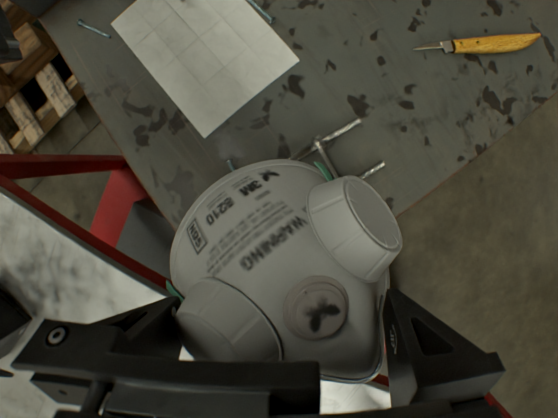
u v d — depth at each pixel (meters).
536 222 1.147
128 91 0.292
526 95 0.314
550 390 1.317
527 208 1.134
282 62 0.297
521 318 1.221
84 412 0.056
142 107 0.296
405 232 1.116
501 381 1.277
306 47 0.296
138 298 0.360
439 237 1.127
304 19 0.291
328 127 0.310
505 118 0.317
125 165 0.894
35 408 0.382
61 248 0.345
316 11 0.290
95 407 0.062
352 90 0.305
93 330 0.076
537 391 1.311
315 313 0.103
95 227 0.904
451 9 0.294
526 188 1.119
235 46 0.291
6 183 0.358
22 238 0.339
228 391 0.065
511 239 1.150
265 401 0.063
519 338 1.239
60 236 0.342
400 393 0.099
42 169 0.508
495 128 0.318
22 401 0.379
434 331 0.100
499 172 1.101
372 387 0.399
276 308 0.105
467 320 1.197
